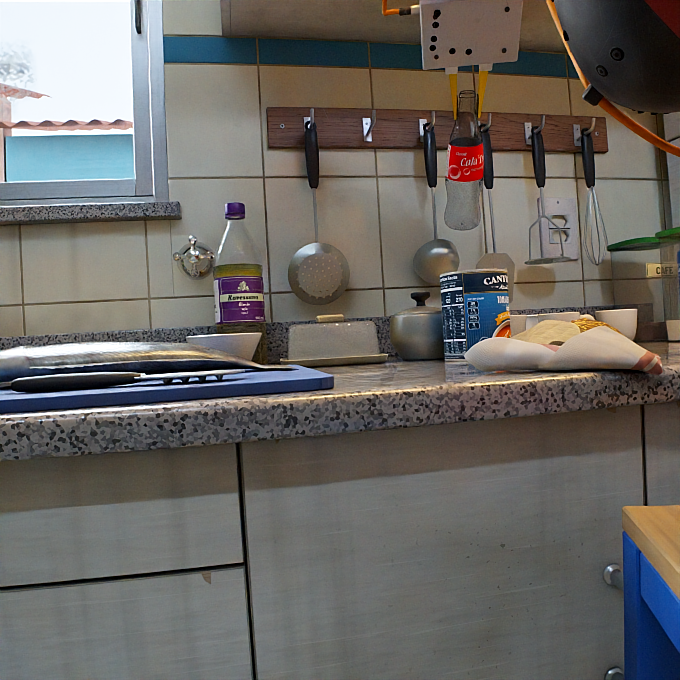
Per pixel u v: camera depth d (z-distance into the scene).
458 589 0.435
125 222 0.882
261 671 0.407
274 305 0.925
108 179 0.902
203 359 0.516
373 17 0.884
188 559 0.398
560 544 0.452
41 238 0.858
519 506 0.446
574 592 0.454
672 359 0.505
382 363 0.739
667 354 0.577
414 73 0.973
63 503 0.383
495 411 0.410
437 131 0.968
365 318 0.937
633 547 0.323
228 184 0.913
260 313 0.829
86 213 0.843
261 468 0.408
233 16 0.857
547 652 0.450
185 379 0.428
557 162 1.023
